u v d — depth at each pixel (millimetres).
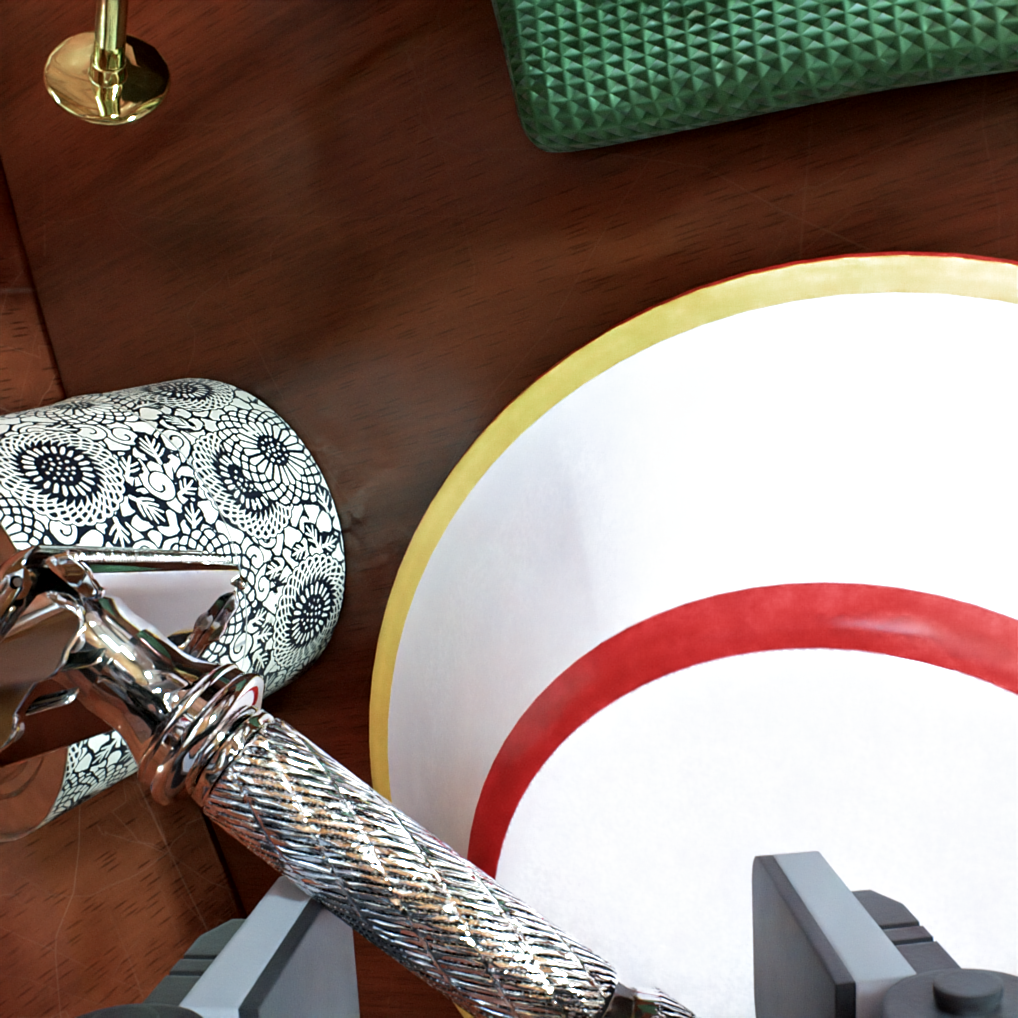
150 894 254
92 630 93
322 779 103
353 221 214
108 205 241
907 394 157
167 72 196
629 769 159
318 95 211
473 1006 100
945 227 166
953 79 154
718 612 151
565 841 167
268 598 209
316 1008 97
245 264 228
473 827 180
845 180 172
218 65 219
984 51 146
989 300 159
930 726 138
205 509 198
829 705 143
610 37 170
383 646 225
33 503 169
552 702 166
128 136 234
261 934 95
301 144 215
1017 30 142
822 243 176
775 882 102
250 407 228
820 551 148
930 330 161
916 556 143
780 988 99
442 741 201
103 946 239
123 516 181
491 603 192
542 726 166
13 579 86
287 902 103
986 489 146
